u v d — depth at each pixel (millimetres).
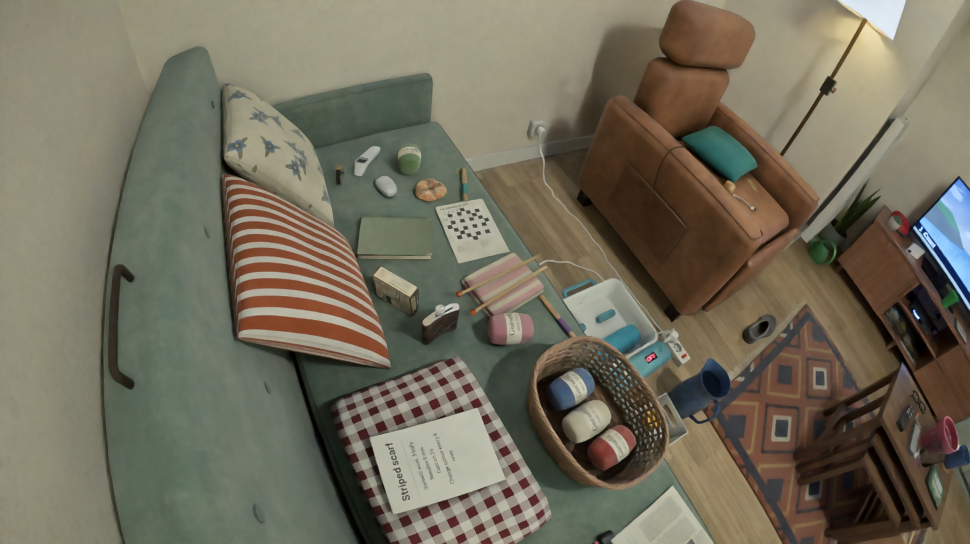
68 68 394
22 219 282
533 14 1335
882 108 1114
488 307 960
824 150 1486
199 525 245
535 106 1759
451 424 698
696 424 1306
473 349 915
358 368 844
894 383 928
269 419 536
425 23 1185
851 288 1938
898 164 1580
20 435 200
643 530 698
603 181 1637
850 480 1166
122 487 237
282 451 525
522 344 941
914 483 694
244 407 458
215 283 523
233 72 969
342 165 1133
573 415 781
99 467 322
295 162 901
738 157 1424
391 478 621
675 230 1348
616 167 1537
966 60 914
